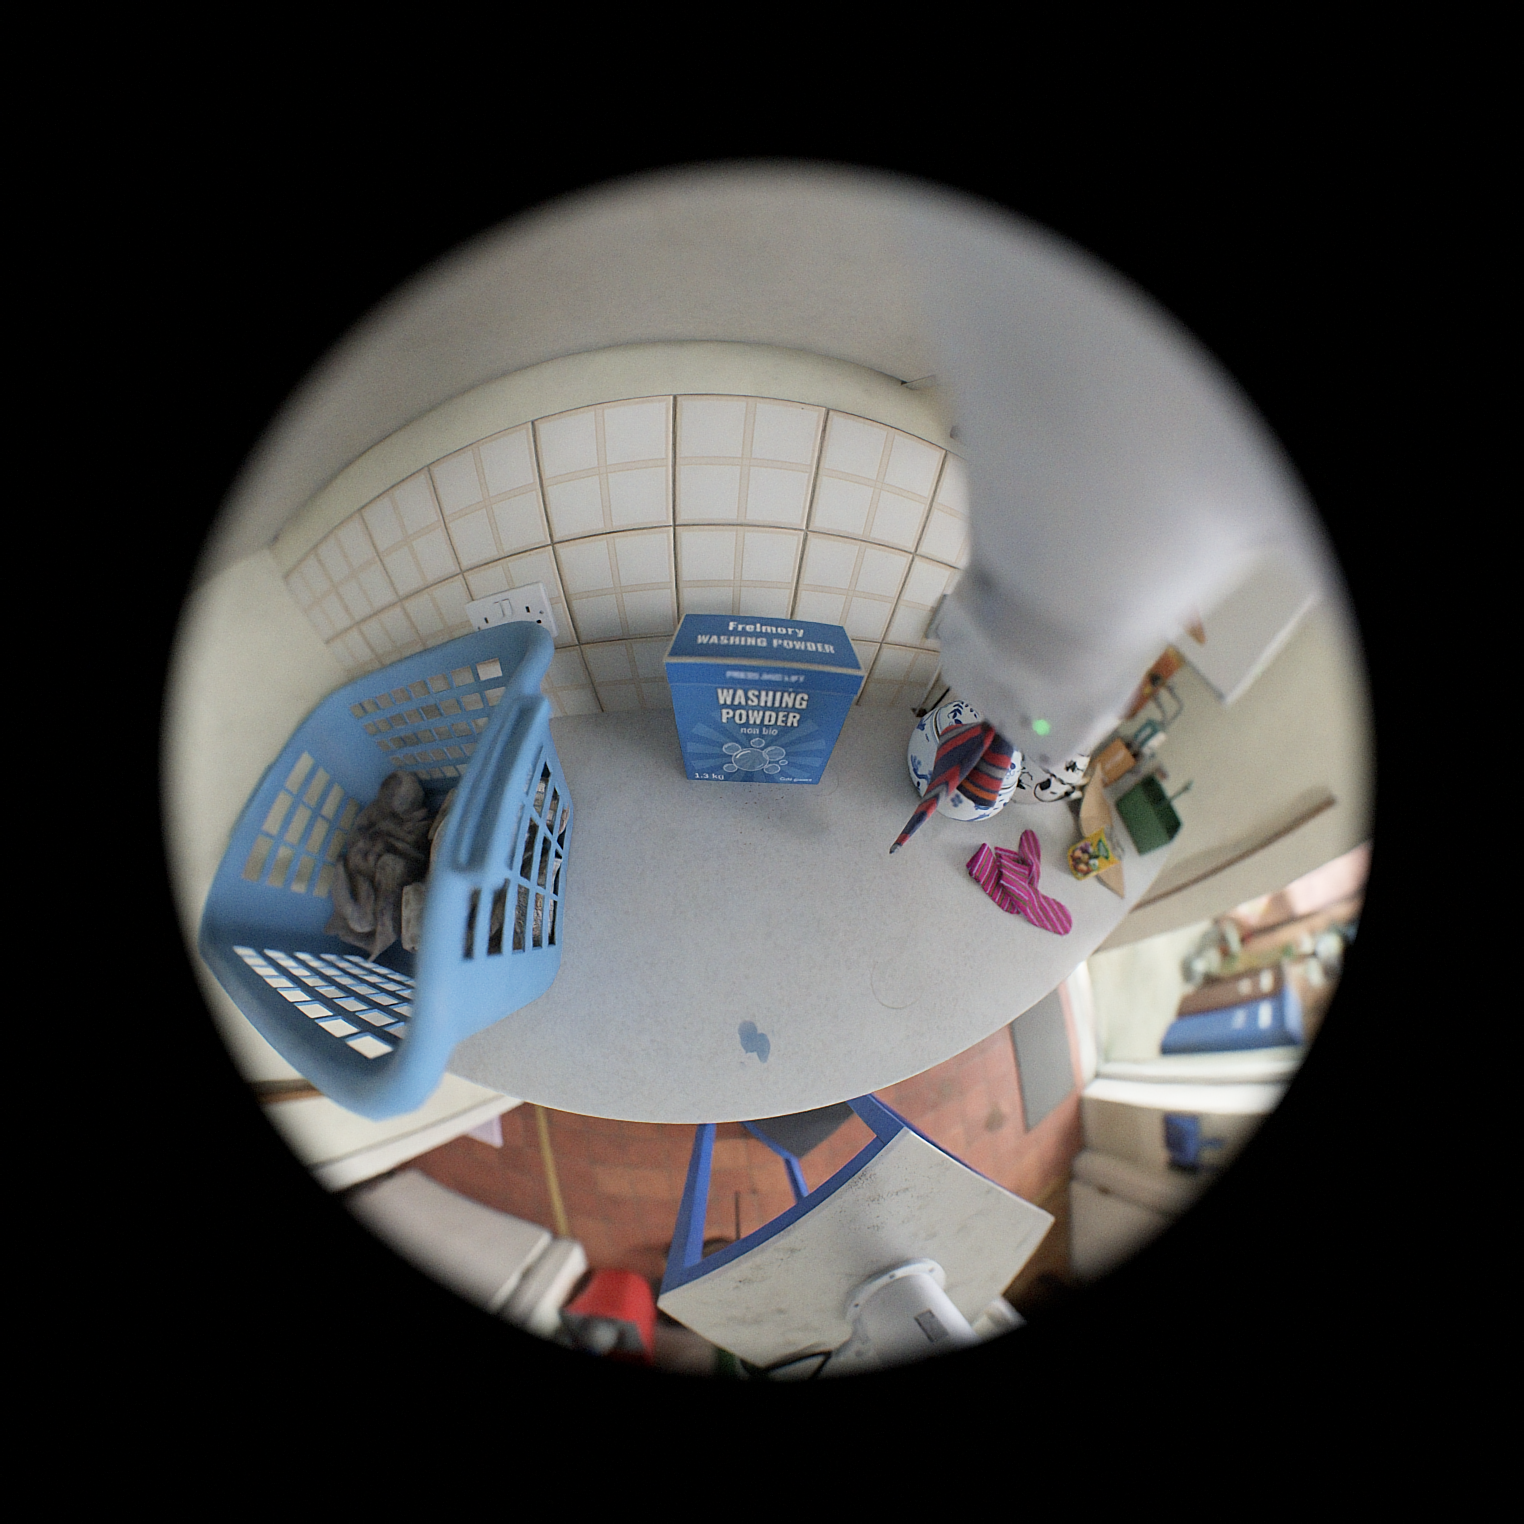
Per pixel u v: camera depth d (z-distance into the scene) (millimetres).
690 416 162
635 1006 239
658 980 262
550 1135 405
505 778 126
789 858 367
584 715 470
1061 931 305
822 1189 119
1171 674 430
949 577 340
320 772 159
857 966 292
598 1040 206
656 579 315
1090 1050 602
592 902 300
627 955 272
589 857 332
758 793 418
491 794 125
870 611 390
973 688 144
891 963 294
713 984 268
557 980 235
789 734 347
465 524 169
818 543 304
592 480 194
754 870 353
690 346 99
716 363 119
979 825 422
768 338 91
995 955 295
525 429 119
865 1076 210
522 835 203
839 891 347
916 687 527
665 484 221
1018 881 345
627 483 209
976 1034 230
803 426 183
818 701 306
